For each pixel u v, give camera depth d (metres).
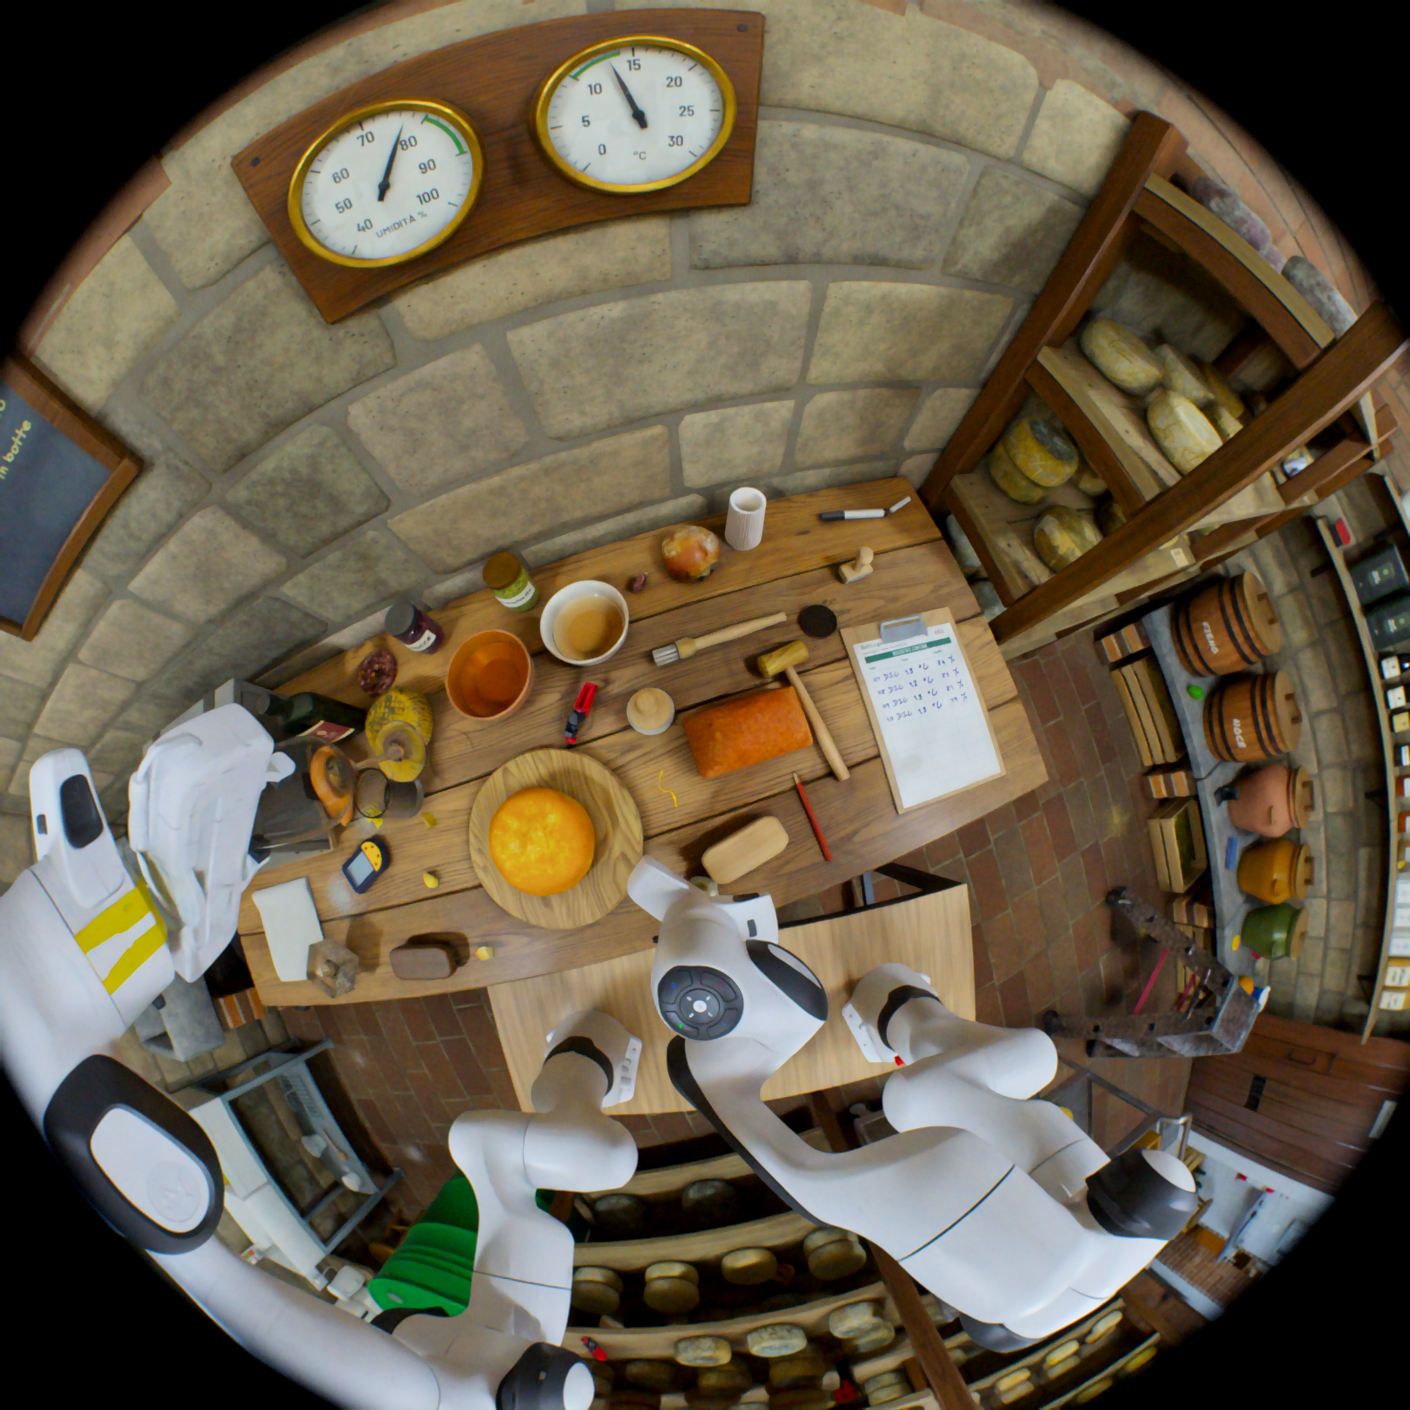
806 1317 0.358
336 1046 1.224
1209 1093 0.927
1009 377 0.499
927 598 0.742
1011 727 0.695
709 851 0.605
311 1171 0.786
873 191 0.233
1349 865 0.522
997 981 1.366
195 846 0.125
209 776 0.125
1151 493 0.366
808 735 0.622
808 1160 0.238
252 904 0.590
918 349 0.475
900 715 0.690
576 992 0.725
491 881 0.608
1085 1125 0.778
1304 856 0.719
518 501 0.570
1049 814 1.505
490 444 0.454
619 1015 0.718
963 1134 0.196
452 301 0.261
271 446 0.289
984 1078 0.366
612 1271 0.618
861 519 0.773
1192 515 0.319
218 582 0.387
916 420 0.641
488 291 0.268
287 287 0.153
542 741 0.678
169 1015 0.506
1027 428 0.607
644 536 0.755
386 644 0.709
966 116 0.121
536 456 0.509
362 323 0.233
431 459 0.433
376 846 0.614
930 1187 0.160
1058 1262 0.073
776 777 0.673
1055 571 0.700
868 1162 0.202
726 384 0.488
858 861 0.648
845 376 0.515
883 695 0.696
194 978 0.128
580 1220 0.914
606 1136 0.378
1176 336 0.378
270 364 0.207
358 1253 0.601
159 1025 0.547
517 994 0.719
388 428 0.361
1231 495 0.260
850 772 0.676
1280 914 0.790
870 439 0.670
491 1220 0.246
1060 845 1.478
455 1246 0.549
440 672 0.699
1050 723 1.586
